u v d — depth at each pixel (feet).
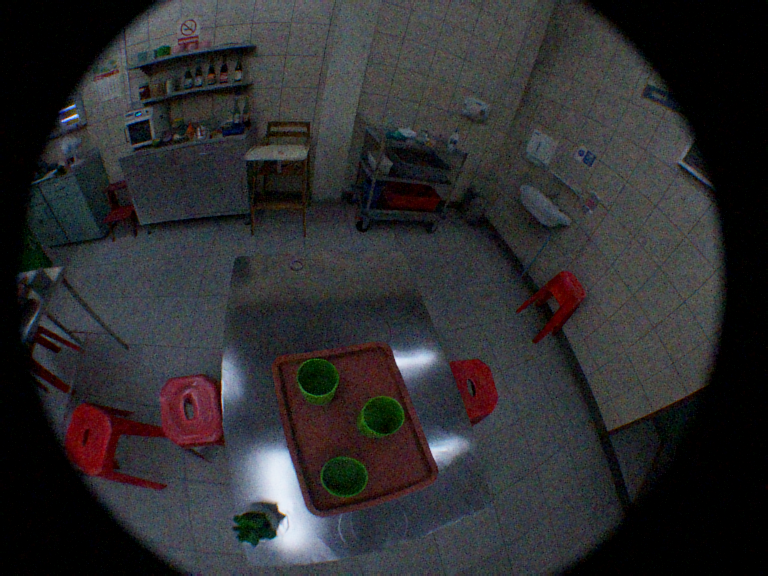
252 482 1.132
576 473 3.047
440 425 1.712
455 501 1.247
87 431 1.199
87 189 3.504
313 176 7.106
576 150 4.542
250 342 1.886
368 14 3.470
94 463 0.992
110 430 1.380
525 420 4.076
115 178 4.565
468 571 1.784
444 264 6.967
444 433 1.665
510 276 7.327
